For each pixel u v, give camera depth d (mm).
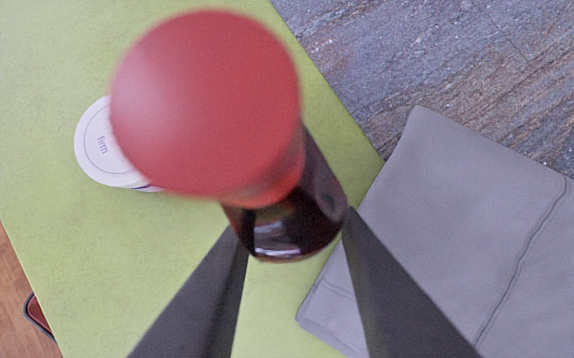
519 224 176
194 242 201
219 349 63
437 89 208
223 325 67
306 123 210
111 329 196
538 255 177
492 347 173
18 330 1079
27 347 1068
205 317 64
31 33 232
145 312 196
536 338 173
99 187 210
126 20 229
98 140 167
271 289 194
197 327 62
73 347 195
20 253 206
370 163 204
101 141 167
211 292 71
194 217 204
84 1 234
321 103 212
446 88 207
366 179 202
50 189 212
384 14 218
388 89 209
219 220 203
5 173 215
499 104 204
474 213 184
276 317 192
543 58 207
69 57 227
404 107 207
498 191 181
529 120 201
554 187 174
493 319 172
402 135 186
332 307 181
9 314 1089
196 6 228
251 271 197
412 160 186
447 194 188
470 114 204
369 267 77
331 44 216
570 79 204
